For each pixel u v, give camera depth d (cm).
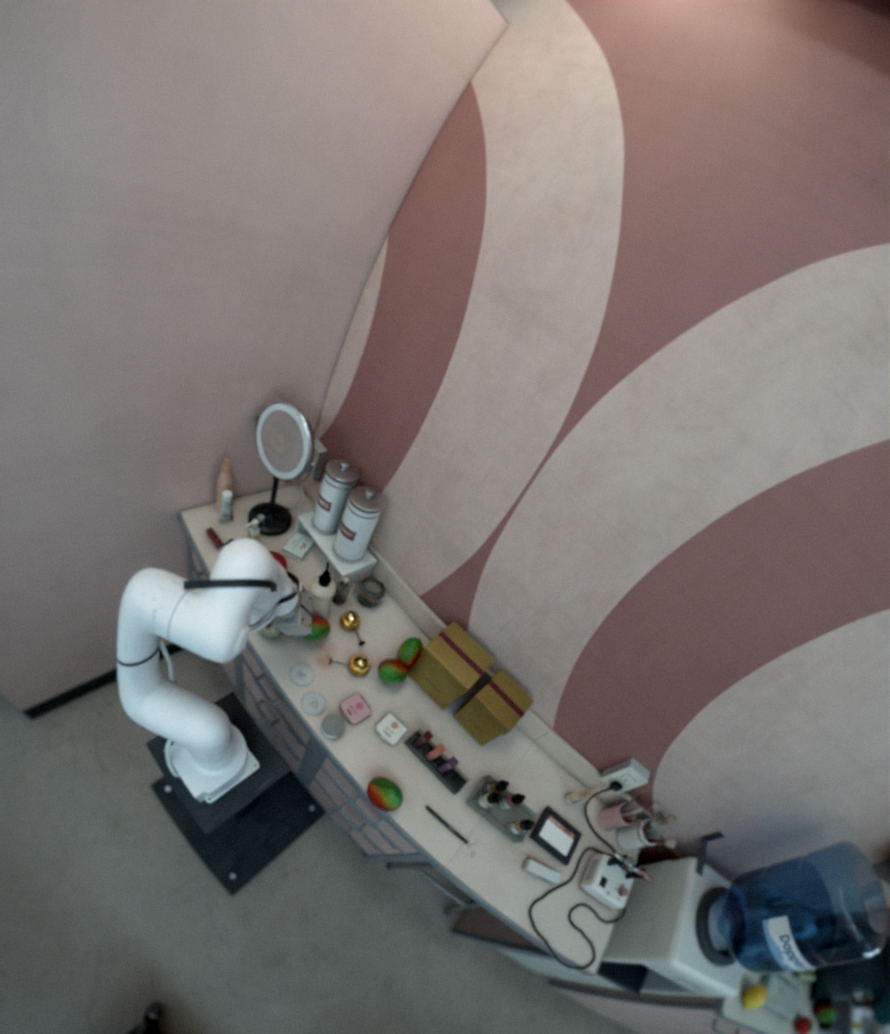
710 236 45.9
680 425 57.7
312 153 48.4
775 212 39.3
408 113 53.2
